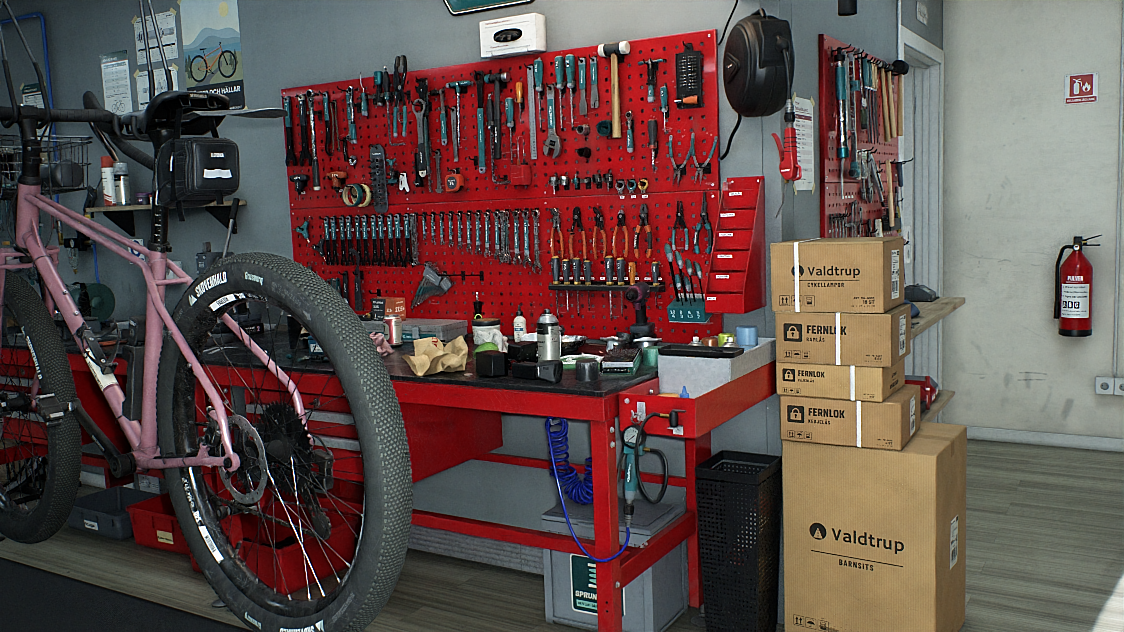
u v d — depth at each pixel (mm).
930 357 5273
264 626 1730
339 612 1578
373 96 3722
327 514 3884
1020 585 3353
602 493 2543
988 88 5070
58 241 4904
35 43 4907
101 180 4755
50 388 2210
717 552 2947
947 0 5123
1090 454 4923
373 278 3861
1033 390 5132
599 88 3224
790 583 2995
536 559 3584
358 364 1487
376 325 3608
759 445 3097
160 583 3697
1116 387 4881
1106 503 4167
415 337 3507
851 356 2787
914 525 2753
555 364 2606
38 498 4902
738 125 2941
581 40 3259
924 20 4716
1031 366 5123
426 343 2906
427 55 3608
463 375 2803
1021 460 4867
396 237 3751
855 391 2795
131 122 1805
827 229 3331
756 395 2817
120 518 4172
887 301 2761
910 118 5136
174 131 1721
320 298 1538
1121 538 3753
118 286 4786
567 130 3309
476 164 3526
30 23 4909
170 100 1737
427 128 3600
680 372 2712
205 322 1776
